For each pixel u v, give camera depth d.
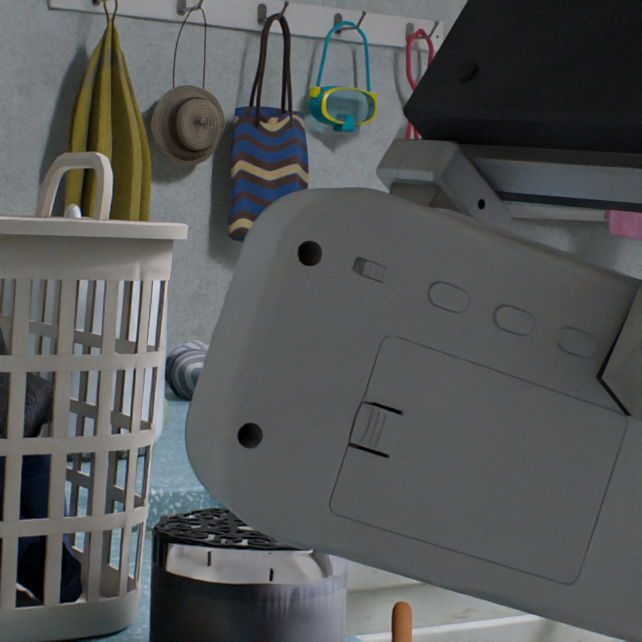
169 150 3.261
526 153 0.363
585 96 0.345
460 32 0.386
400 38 3.616
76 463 0.928
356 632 1.404
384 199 0.311
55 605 0.787
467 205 0.372
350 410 0.312
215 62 3.387
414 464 0.315
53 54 3.188
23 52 3.154
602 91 0.342
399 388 0.314
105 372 0.785
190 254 3.396
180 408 1.803
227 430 0.306
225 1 3.369
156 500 1.274
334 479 0.311
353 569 1.388
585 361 0.323
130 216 3.134
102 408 0.787
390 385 0.313
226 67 3.402
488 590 0.320
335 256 0.309
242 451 0.306
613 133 0.340
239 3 3.387
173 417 1.720
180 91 3.261
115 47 3.142
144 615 0.862
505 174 0.370
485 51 0.375
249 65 3.432
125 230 0.773
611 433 0.325
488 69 0.370
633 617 0.328
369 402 0.314
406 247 0.313
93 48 3.234
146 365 0.807
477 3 0.389
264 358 0.307
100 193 0.917
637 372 0.310
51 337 0.969
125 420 0.876
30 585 0.853
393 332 0.313
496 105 0.361
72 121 3.142
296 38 3.488
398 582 1.415
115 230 0.769
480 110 0.363
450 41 0.386
